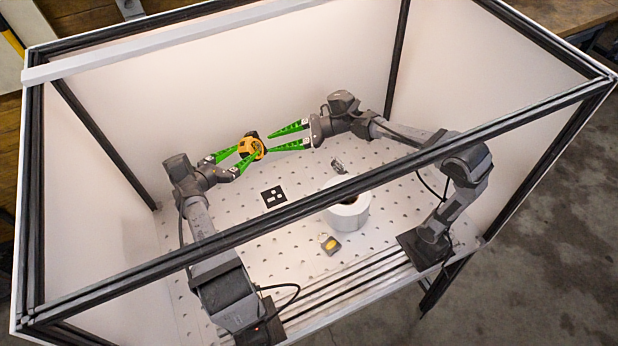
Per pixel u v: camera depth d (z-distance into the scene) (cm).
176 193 76.5
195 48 88.3
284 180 127.8
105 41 76.5
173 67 89.5
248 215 119.7
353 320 170.4
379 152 133.7
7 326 175.2
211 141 112.9
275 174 129.5
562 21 158.2
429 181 125.0
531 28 70.2
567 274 179.3
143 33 80.6
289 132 103.9
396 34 112.7
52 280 50.4
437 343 162.9
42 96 66.0
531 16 161.5
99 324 58.4
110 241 76.4
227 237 46.2
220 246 45.2
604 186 209.2
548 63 71.5
